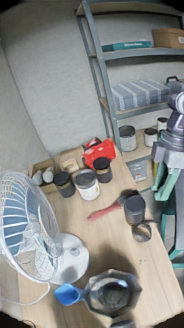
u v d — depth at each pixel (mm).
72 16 772
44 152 1424
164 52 720
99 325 265
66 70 1069
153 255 421
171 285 318
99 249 488
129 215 475
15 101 978
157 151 301
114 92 1013
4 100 801
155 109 980
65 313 313
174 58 1080
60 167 865
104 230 541
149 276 369
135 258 432
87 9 513
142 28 887
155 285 338
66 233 549
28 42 848
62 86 1149
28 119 1193
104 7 649
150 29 891
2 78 795
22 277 432
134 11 770
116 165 776
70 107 1278
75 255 451
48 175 755
